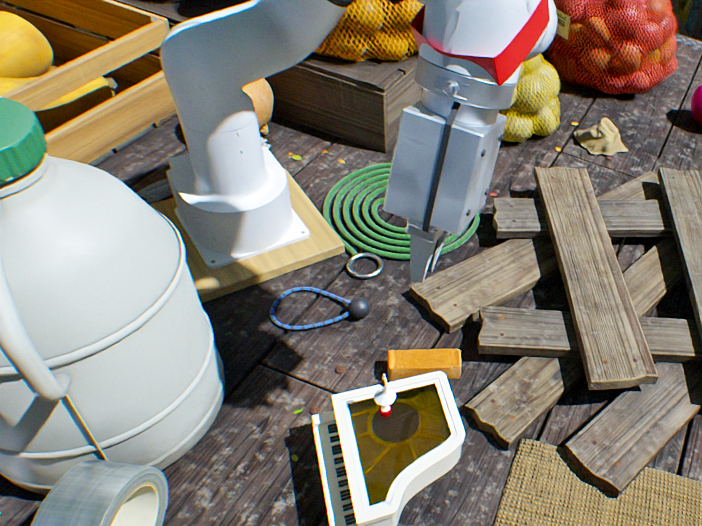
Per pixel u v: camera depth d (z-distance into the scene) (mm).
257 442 694
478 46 470
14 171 456
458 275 893
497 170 1107
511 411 757
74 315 494
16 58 959
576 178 1039
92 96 969
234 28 710
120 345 528
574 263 899
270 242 858
